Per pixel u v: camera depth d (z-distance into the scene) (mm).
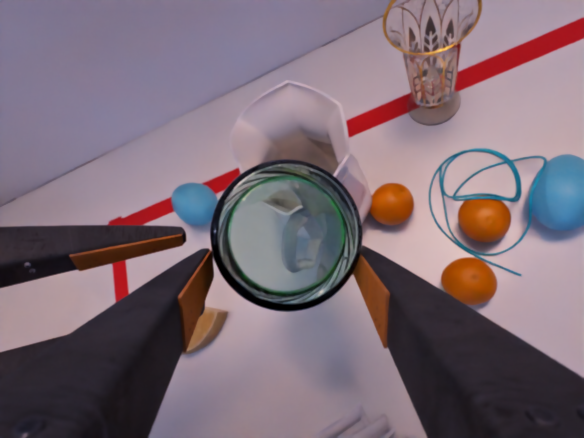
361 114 521
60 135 616
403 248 456
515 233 417
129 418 83
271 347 482
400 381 420
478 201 394
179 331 124
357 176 404
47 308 638
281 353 476
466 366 80
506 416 66
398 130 496
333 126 351
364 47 547
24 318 651
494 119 456
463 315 104
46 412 69
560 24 457
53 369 82
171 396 515
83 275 628
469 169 452
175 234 215
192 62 545
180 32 496
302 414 448
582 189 354
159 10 462
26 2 417
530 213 389
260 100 369
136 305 115
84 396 73
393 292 123
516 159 431
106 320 105
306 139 416
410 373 105
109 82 542
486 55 480
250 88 603
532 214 416
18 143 610
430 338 94
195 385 506
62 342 93
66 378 78
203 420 490
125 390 82
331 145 371
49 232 197
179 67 548
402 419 410
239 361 493
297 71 579
